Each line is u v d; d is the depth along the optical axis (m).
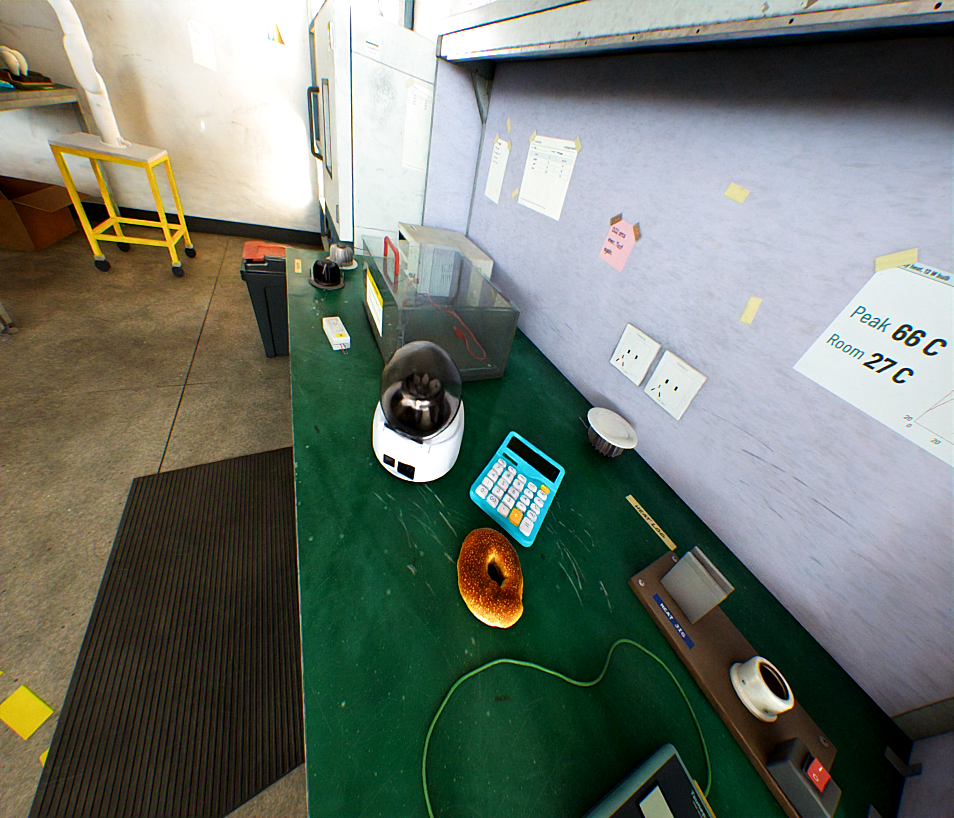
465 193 1.207
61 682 0.777
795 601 0.478
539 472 0.535
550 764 0.295
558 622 0.390
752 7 0.320
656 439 0.650
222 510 1.162
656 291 0.622
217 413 1.475
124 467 1.191
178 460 1.263
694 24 0.366
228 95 2.534
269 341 1.799
